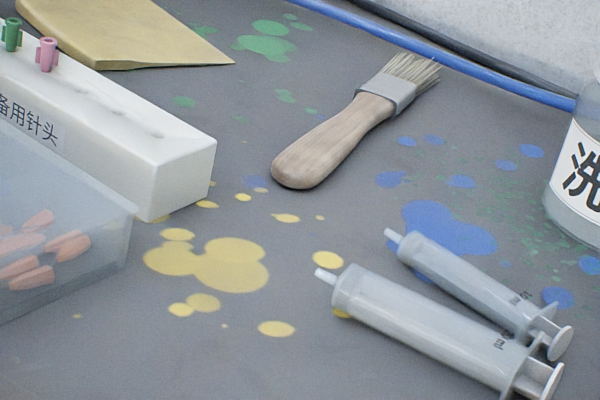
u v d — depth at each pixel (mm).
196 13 715
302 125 613
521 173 618
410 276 508
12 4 670
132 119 515
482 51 766
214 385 418
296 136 601
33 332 423
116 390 405
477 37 764
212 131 586
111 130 502
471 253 534
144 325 440
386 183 575
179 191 508
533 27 740
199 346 436
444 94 687
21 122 529
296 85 655
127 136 501
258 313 461
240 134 590
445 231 547
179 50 656
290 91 646
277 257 499
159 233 496
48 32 634
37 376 403
